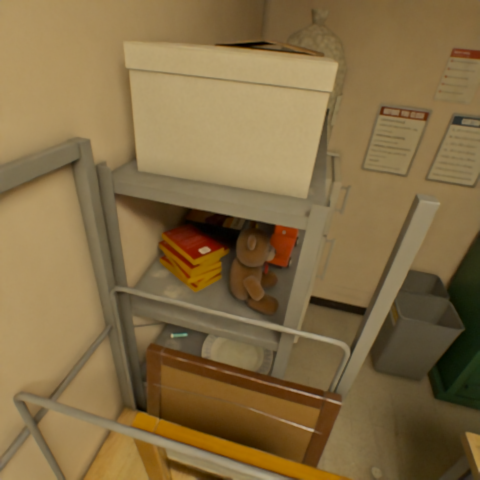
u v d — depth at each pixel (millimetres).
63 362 703
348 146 2214
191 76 604
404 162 2170
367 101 2042
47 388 667
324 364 2451
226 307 918
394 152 2154
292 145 631
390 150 2153
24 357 585
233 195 669
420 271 2569
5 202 484
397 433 2039
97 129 658
